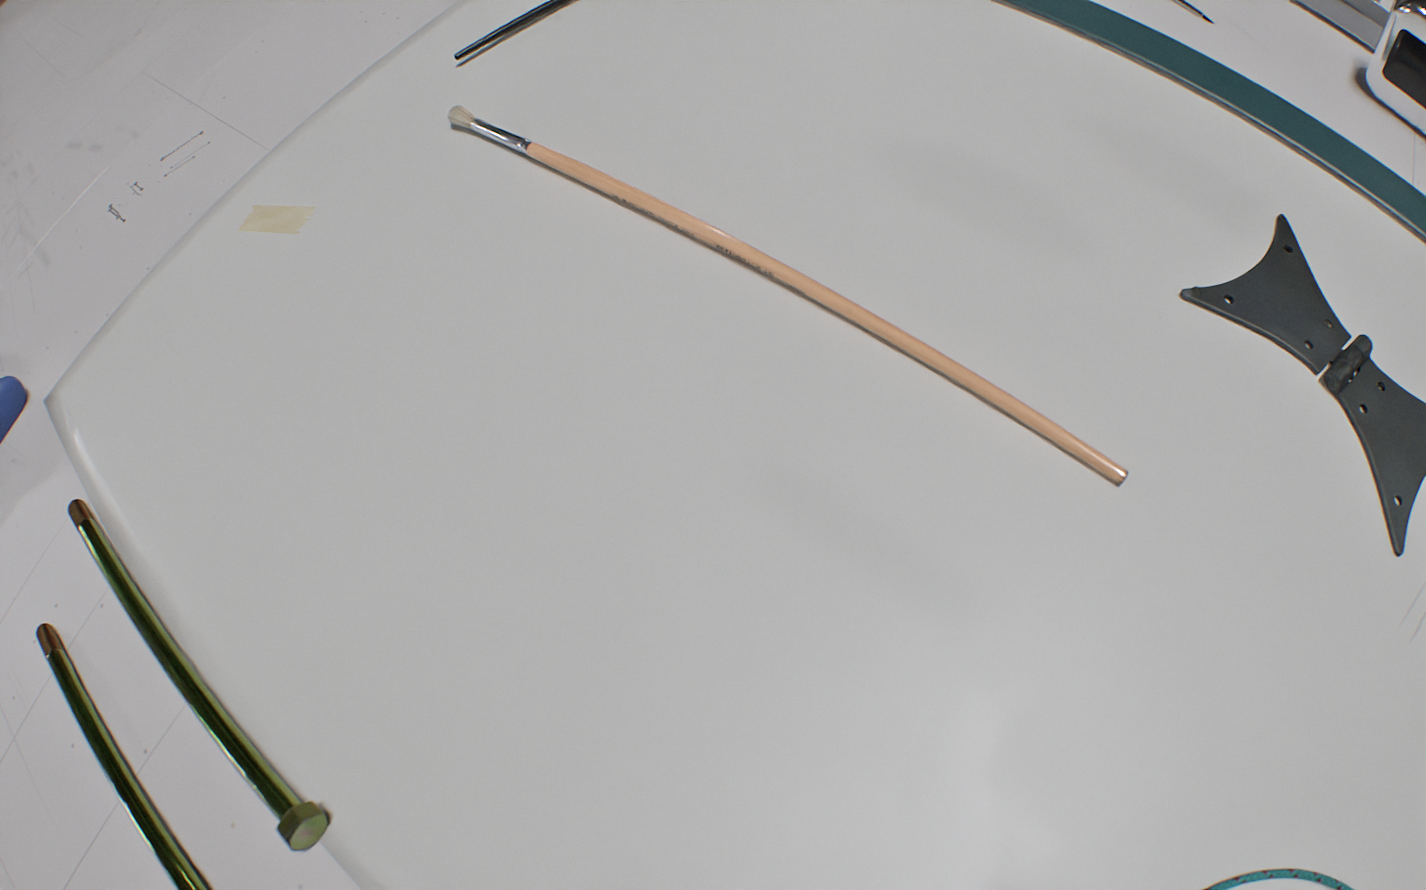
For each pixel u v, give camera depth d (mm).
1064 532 227
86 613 264
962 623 221
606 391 269
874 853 197
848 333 266
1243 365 240
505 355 282
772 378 263
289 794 215
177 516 276
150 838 210
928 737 209
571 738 222
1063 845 189
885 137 304
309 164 355
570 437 264
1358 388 226
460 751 224
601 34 362
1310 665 195
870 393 256
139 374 314
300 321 307
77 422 310
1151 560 219
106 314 340
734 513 245
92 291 352
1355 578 202
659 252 292
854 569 232
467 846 212
